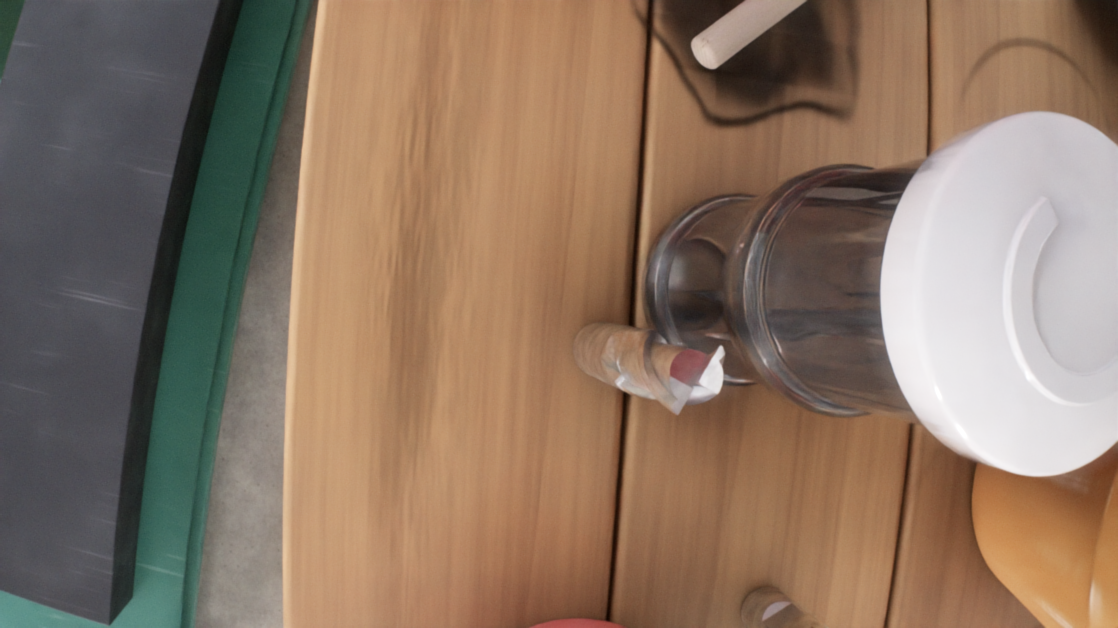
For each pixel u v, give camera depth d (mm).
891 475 284
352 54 249
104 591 843
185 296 947
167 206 847
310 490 251
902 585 287
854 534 283
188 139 868
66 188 824
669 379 175
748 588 276
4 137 807
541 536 264
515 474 262
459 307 257
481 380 259
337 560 253
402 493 256
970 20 285
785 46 272
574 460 265
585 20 261
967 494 290
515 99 258
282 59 973
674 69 266
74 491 835
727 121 269
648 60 268
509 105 258
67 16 814
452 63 254
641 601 270
